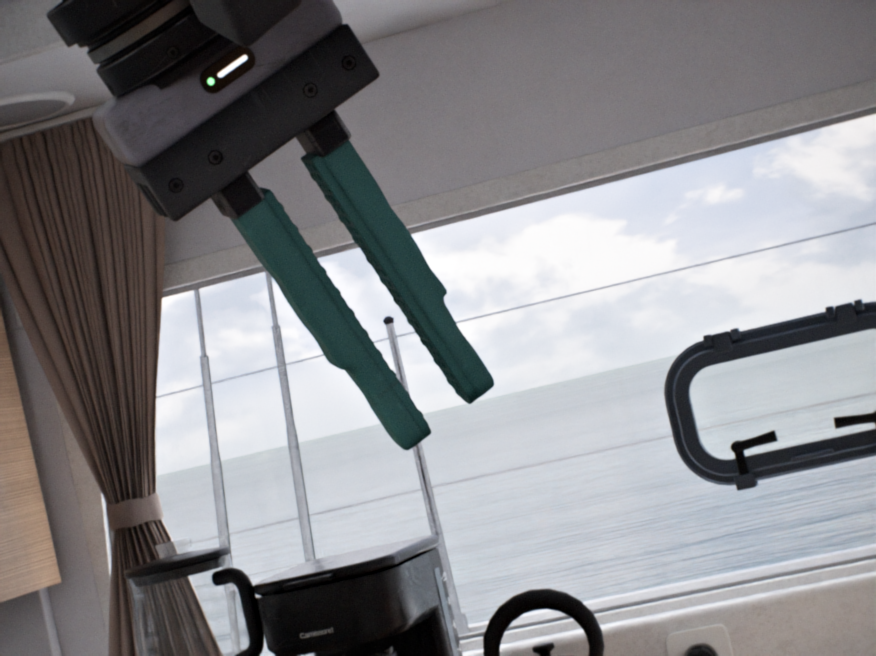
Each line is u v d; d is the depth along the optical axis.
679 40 2.441
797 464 2.429
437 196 2.519
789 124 2.406
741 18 2.421
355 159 0.645
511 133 2.498
